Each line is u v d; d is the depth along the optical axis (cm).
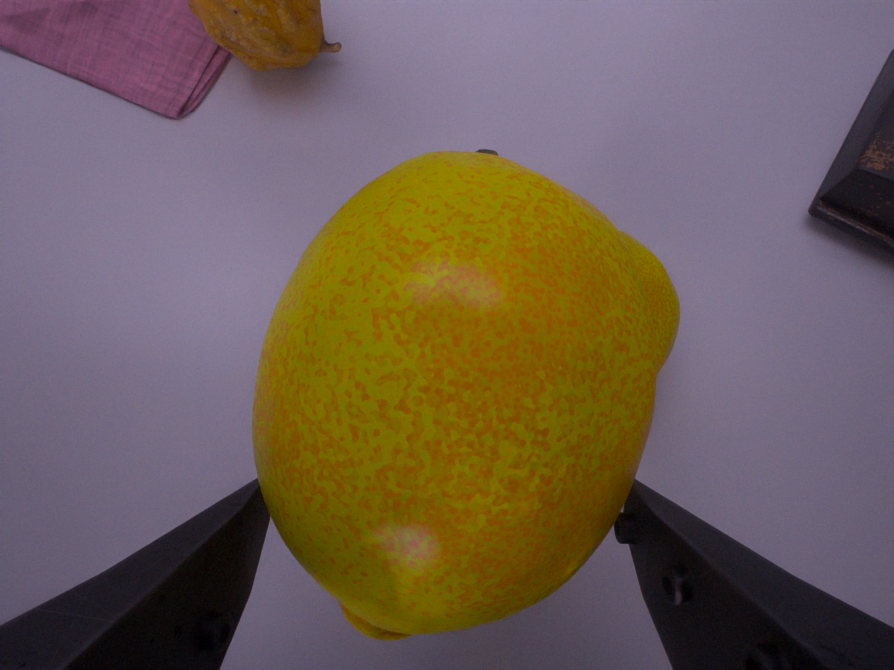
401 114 32.3
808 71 32.0
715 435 26.8
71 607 7.8
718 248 29.3
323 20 34.3
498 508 8.6
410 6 34.4
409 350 8.7
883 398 26.9
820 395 27.1
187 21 33.4
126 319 29.6
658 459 26.6
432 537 8.7
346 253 9.6
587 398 9.0
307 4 29.4
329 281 9.5
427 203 9.5
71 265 30.6
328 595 25.5
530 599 10.0
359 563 9.2
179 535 9.7
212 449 27.6
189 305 29.7
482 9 34.1
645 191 30.4
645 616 24.8
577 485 9.1
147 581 8.4
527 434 8.5
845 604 7.8
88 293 30.1
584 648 24.5
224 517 10.3
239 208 31.1
